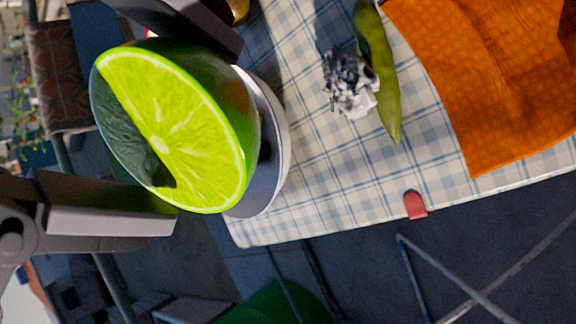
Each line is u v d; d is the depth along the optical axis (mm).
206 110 59
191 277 2728
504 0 234
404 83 331
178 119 64
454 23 271
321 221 472
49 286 4586
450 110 304
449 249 1079
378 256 1307
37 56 815
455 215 1033
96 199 61
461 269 1062
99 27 925
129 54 56
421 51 305
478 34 251
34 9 834
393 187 377
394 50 327
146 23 68
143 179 88
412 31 304
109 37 939
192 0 59
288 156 413
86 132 3952
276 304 1566
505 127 269
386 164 375
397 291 1288
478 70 272
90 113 921
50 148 5843
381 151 375
